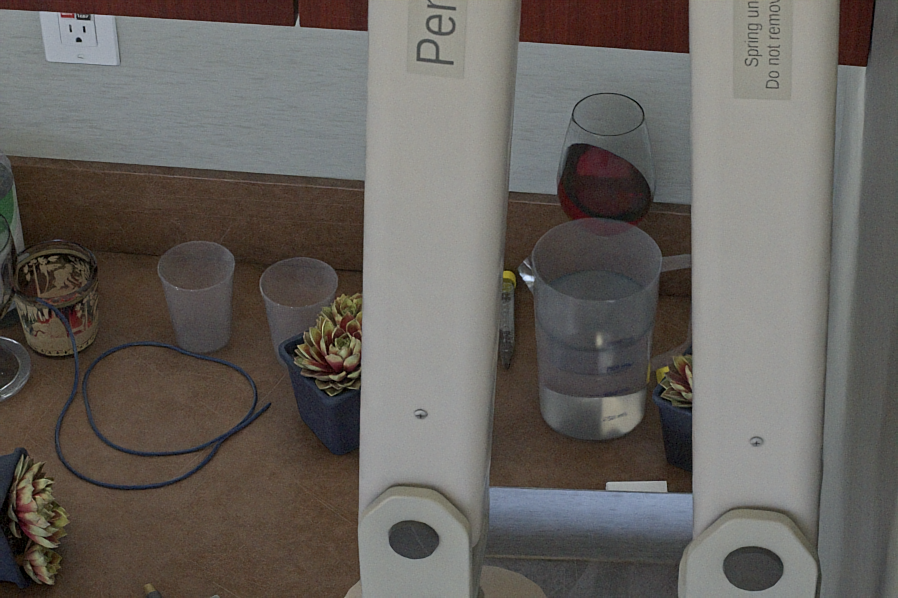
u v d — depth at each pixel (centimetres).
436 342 109.2
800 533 113.3
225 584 209.1
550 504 207.2
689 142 225.3
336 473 218.7
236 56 225.8
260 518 214.8
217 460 220.1
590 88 222.9
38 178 236.4
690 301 234.9
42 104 232.4
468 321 108.3
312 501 216.2
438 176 103.2
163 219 237.6
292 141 231.3
